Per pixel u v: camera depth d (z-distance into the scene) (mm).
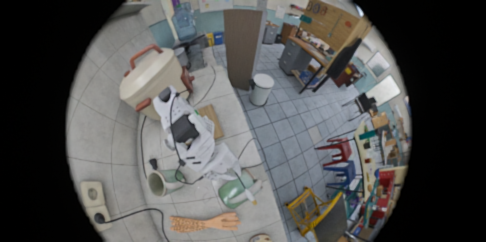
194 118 117
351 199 501
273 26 1539
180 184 204
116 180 139
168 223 215
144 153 306
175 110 120
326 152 1169
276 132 1254
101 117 119
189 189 278
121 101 230
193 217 242
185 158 121
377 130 252
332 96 1615
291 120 1322
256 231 230
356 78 1354
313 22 634
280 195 988
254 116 1319
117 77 179
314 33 792
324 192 956
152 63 156
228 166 152
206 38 732
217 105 385
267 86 969
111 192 96
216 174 147
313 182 1025
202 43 777
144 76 150
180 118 117
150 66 153
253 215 255
